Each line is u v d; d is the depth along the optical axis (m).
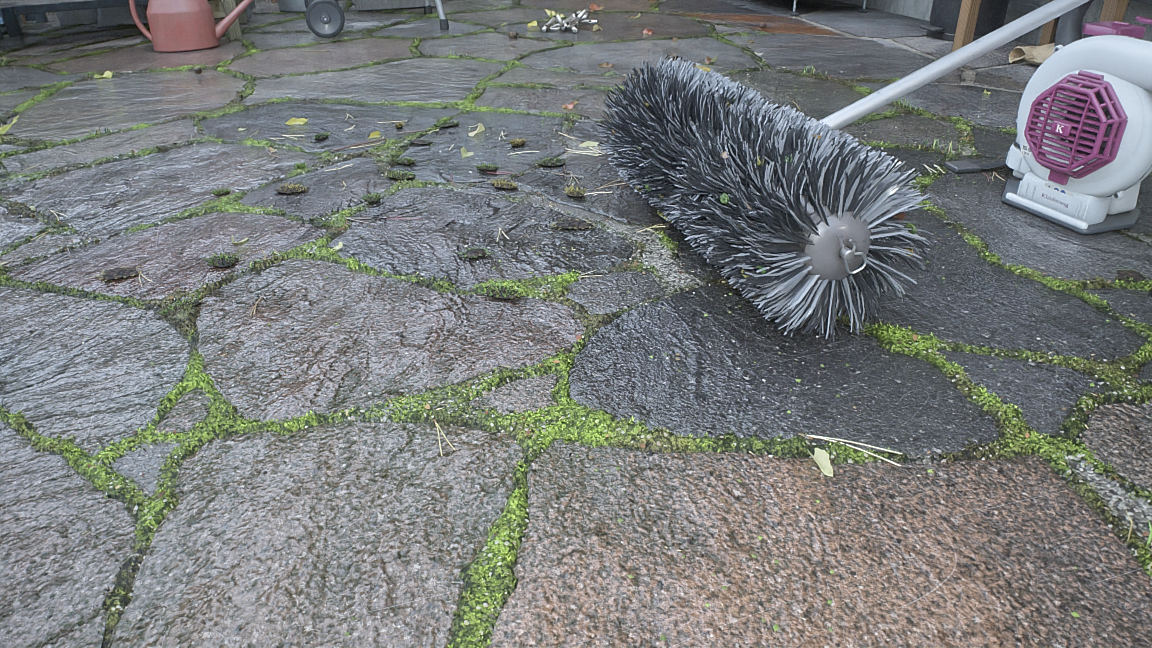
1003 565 0.659
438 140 1.773
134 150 1.738
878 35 3.033
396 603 0.631
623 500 0.737
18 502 0.731
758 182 0.946
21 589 0.637
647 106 1.296
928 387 0.892
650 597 0.635
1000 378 0.911
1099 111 1.183
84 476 0.769
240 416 0.851
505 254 1.224
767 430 0.825
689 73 1.288
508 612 0.623
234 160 1.670
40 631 0.600
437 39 2.961
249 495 0.743
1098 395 0.860
